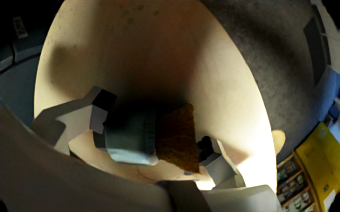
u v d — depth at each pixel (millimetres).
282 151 1216
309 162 755
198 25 58
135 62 72
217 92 79
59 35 57
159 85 79
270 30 540
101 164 137
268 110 894
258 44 627
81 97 87
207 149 80
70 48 65
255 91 75
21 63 69
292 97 787
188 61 70
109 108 53
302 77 654
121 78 78
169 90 80
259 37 597
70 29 56
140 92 82
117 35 63
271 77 736
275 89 782
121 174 144
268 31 550
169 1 51
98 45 65
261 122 89
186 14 55
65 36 59
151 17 57
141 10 54
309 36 388
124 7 53
